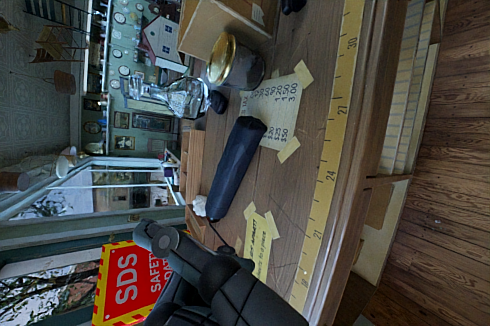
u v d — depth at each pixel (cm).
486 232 55.0
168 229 9.8
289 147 23.5
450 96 64.0
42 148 292.5
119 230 136.9
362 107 16.0
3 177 123.7
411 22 36.4
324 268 18.6
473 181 58.4
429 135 69.9
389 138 41.0
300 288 20.9
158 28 184.2
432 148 69.1
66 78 235.4
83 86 342.4
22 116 235.5
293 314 6.7
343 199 17.4
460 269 59.9
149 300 44.3
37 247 102.0
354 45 16.0
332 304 31.4
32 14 218.1
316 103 20.1
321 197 19.2
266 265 26.8
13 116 217.5
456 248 61.4
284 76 24.6
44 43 219.0
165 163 340.7
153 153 564.2
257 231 29.2
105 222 145.6
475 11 56.9
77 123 421.0
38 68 262.8
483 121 56.4
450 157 64.1
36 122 270.4
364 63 15.4
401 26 25.4
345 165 17.0
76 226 131.2
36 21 243.5
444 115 65.7
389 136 41.0
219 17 23.4
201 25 25.7
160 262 53.6
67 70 365.6
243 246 33.0
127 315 39.7
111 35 425.5
